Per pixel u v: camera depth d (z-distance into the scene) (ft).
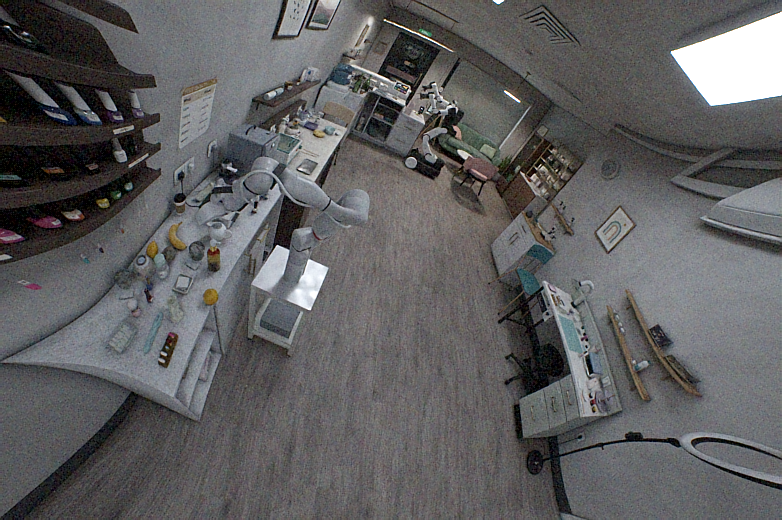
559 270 9.746
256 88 4.542
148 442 3.149
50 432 2.312
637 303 5.928
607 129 9.980
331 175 11.033
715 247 4.541
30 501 2.538
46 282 1.748
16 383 1.898
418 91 18.518
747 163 4.644
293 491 3.811
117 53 1.649
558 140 15.077
